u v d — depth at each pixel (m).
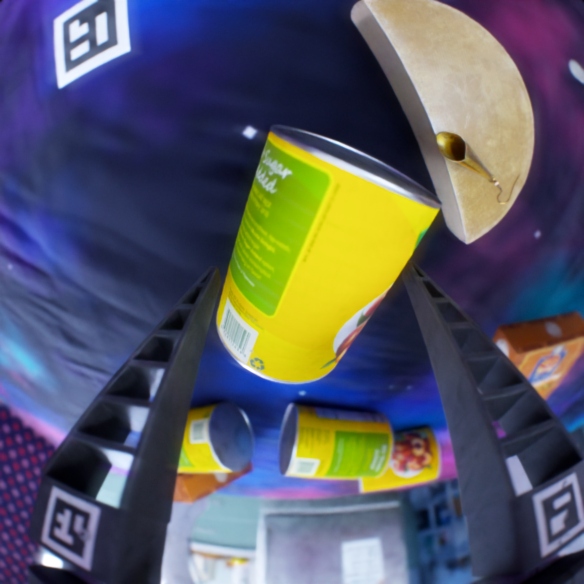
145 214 0.159
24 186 0.137
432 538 2.113
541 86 0.089
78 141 0.124
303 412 0.255
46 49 0.076
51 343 0.250
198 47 0.099
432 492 2.392
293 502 0.984
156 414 0.067
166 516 0.059
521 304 0.197
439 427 0.337
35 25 0.058
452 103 0.091
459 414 0.071
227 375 0.258
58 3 0.053
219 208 0.158
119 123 0.122
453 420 0.074
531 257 0.168
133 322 0.219
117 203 0.153
